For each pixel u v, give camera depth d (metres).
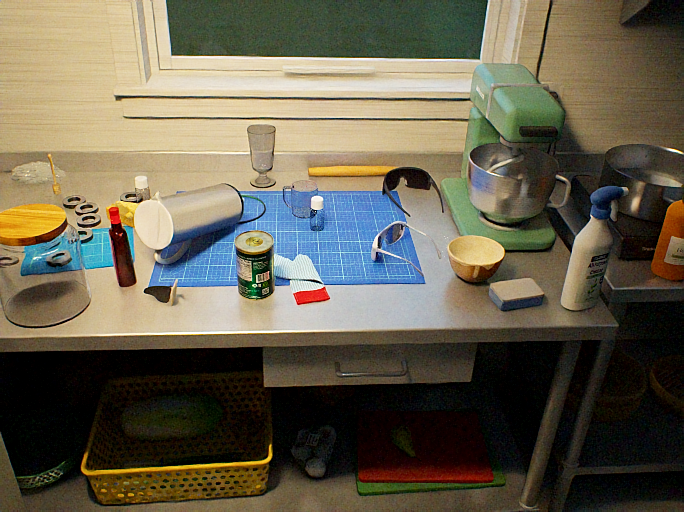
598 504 2.063
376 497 1.768
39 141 1.870
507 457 1.898
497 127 1.508
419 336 1.367
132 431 1.836
